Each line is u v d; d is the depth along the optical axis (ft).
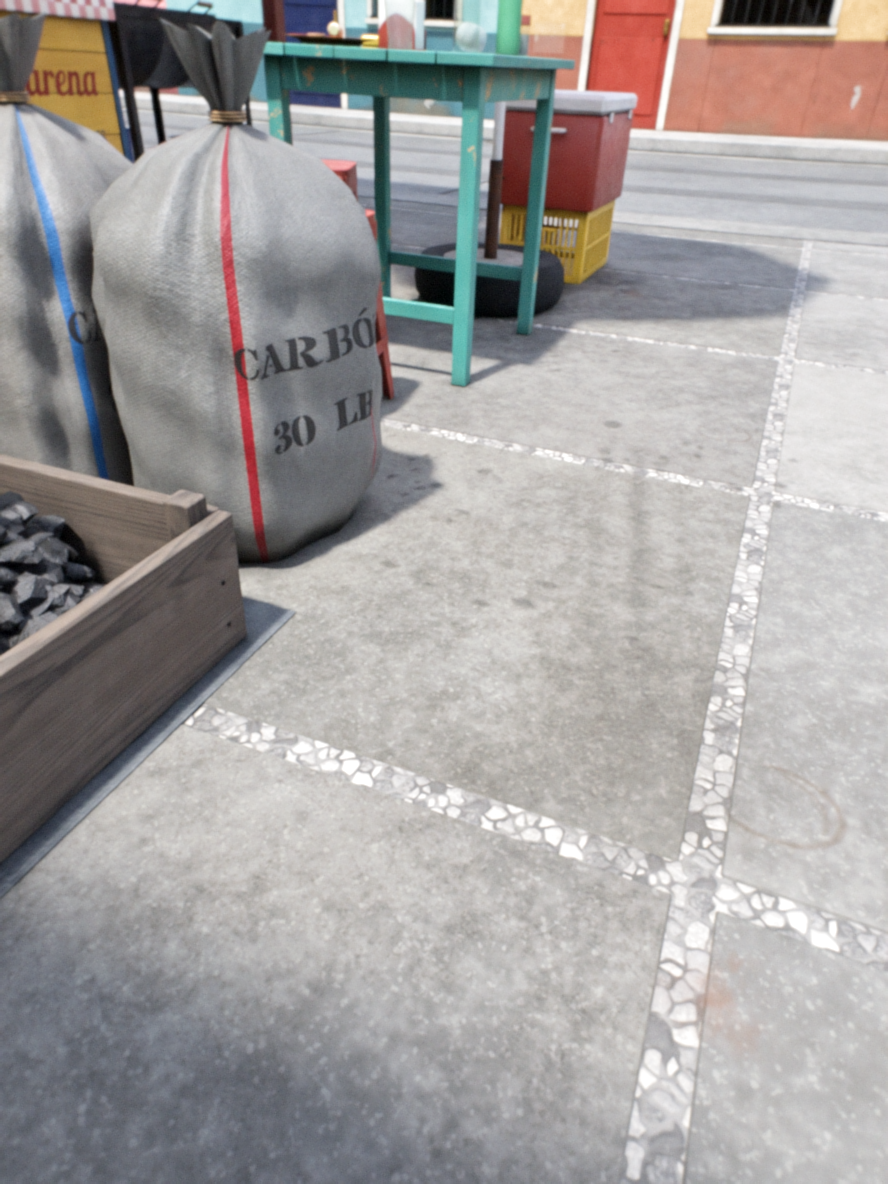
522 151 10.131
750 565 4.692
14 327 3.888
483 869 2.818
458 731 3.399
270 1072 2.238
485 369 7.572
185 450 3.947
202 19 12.147
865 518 5.242
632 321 9.259
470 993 2.444
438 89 6.025
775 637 4.076
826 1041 2.378
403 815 3.006
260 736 3.339
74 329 4.024
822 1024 2.419
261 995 2.415
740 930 2.665
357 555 4.593
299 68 6.331
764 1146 2.143
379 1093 2.203
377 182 8.409
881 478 5.786
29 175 3.837
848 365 8.092
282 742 3.314
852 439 6.404
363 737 3.346
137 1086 2.200
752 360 8.126
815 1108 2.226
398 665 3.759
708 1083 2.263
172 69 12.223
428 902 2.699
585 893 2.754
